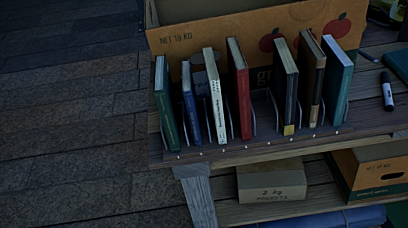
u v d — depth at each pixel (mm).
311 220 1307
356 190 1144
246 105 708
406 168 1084
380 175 1098
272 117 828
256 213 1228
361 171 1070
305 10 754
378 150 1069
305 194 1216
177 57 792
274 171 1228
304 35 717
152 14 953
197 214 998
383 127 780
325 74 768
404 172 1098
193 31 752
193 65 814
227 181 1340
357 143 852
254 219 1212
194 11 1139
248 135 772
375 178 1107
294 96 701
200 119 854
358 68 936
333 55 707
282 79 707
